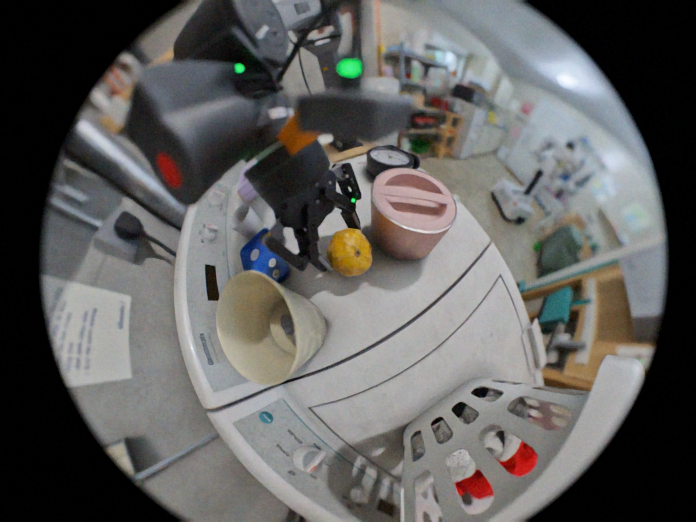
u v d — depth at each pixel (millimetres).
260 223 293
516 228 1151
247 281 151
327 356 204
